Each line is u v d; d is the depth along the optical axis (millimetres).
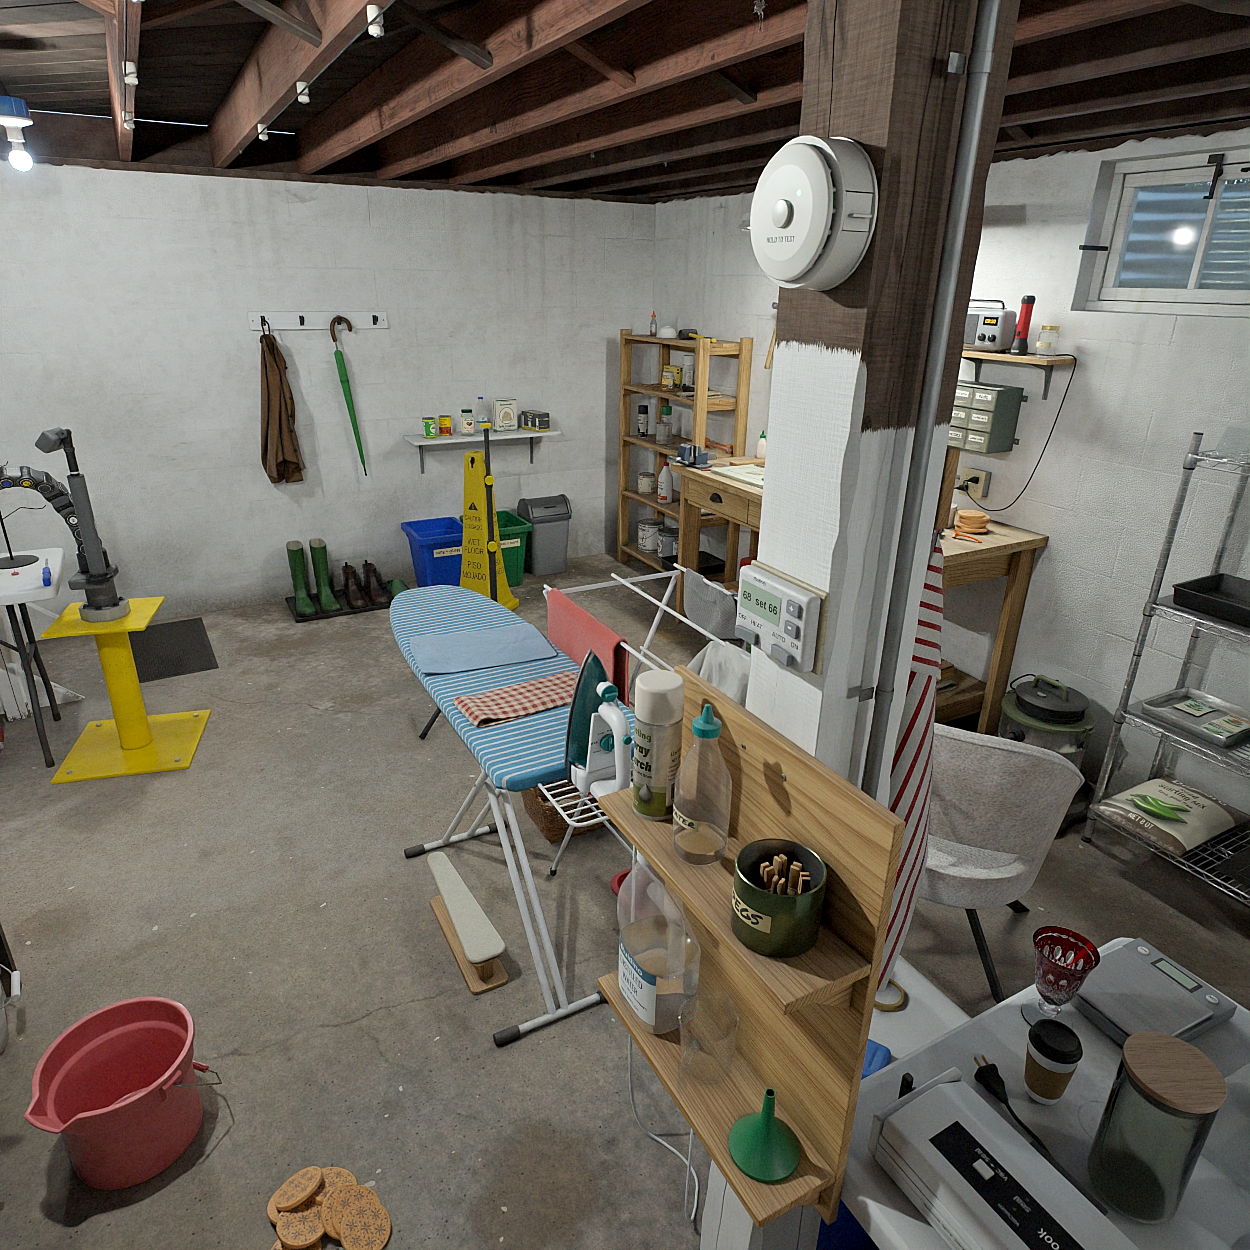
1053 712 3015
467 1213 1743
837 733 967
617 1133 1912
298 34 1895
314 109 3675
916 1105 1059
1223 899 2679
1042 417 3211
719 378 4973
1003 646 3447
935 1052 1230
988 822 1970
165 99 3522
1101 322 2953
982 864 2107
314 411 4697
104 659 3228
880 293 777
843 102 763
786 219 769
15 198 3781
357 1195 1733
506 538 5086
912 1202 1023
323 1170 1796
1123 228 2924
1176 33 1831
